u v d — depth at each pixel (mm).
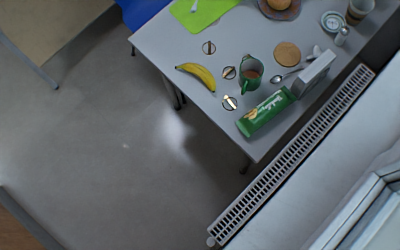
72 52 2073
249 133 1041
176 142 1847
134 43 1205
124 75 1996
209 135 1848
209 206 1729
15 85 2028
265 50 1164
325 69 1046
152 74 1986
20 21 1906
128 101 1941
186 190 1762
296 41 1168
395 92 763
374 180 607
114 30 2102
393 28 1560
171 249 1672
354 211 592
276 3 1170
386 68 785
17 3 1954
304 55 1149
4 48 2125
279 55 1147
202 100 1119
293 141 1067
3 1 1970
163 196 1759
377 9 1194
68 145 1880
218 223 1010
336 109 1092
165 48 1190
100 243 1700
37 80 2027
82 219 1744
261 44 1172
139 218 1730
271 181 1032
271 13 1200
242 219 1006
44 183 1818
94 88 1982
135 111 1919
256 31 1190
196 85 1137
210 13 1222
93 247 1695
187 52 1179
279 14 1198
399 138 714
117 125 1899
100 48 2067
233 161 1795
